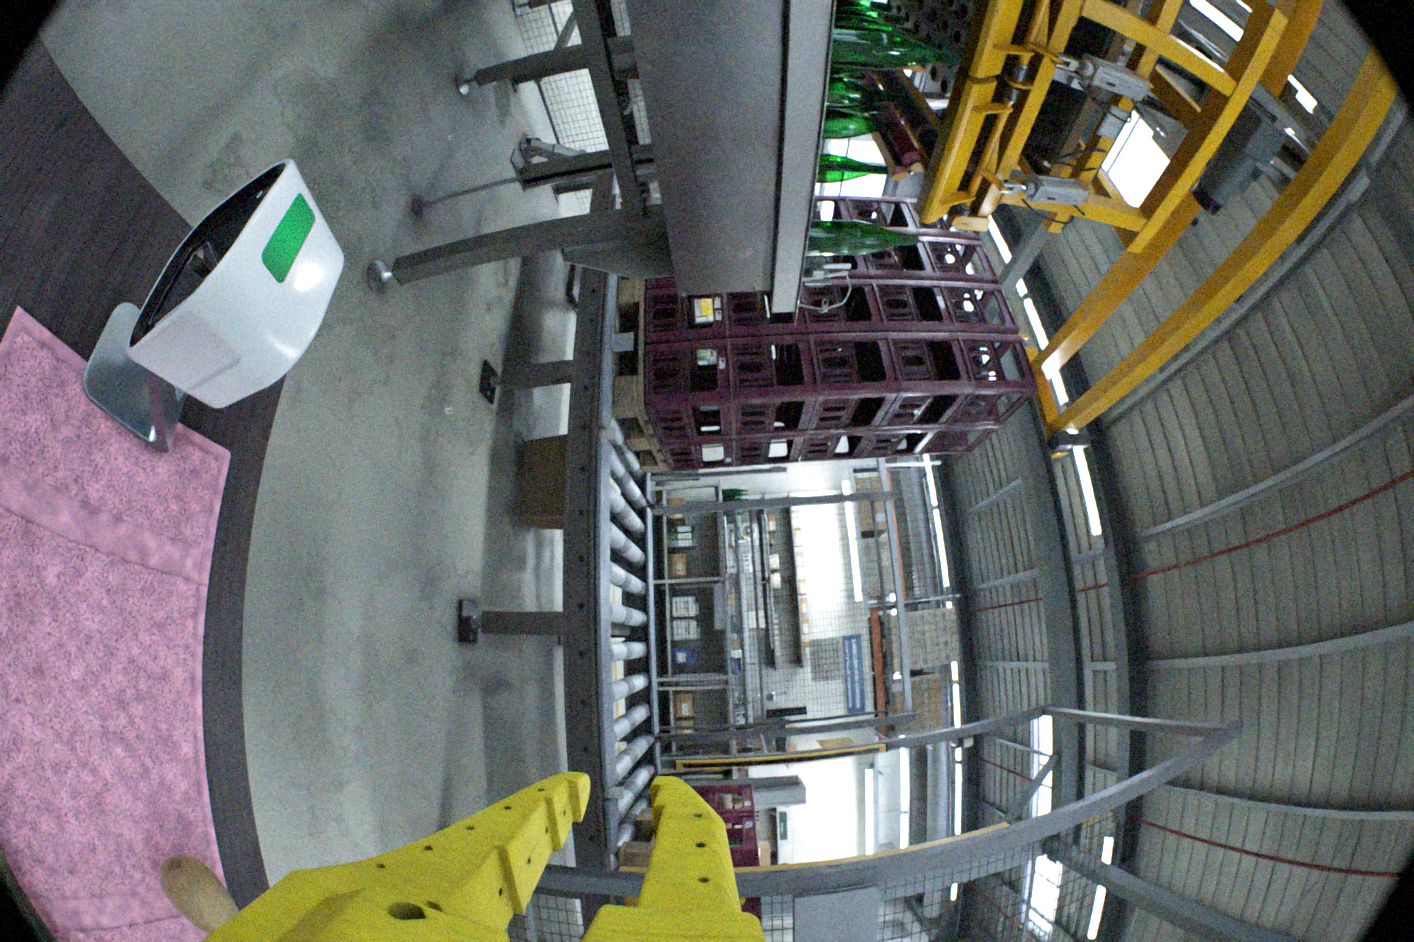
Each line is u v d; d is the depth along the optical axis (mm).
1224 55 600
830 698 5631
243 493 230
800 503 3772
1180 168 712
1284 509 2010
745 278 1046
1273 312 1890
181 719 146
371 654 1071
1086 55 522
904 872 1017
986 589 7873
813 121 627
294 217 123
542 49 2256
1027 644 6456
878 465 3946
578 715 1473
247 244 101
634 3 448
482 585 1765
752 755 2552
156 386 125
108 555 118
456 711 1439
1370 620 911
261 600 728
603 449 1768
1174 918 981
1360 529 1132
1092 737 4484
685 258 977
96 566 108
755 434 2262
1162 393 3554
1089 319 2874
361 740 952
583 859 1313
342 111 843
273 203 109
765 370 1968
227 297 101
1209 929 693
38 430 71
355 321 1073
